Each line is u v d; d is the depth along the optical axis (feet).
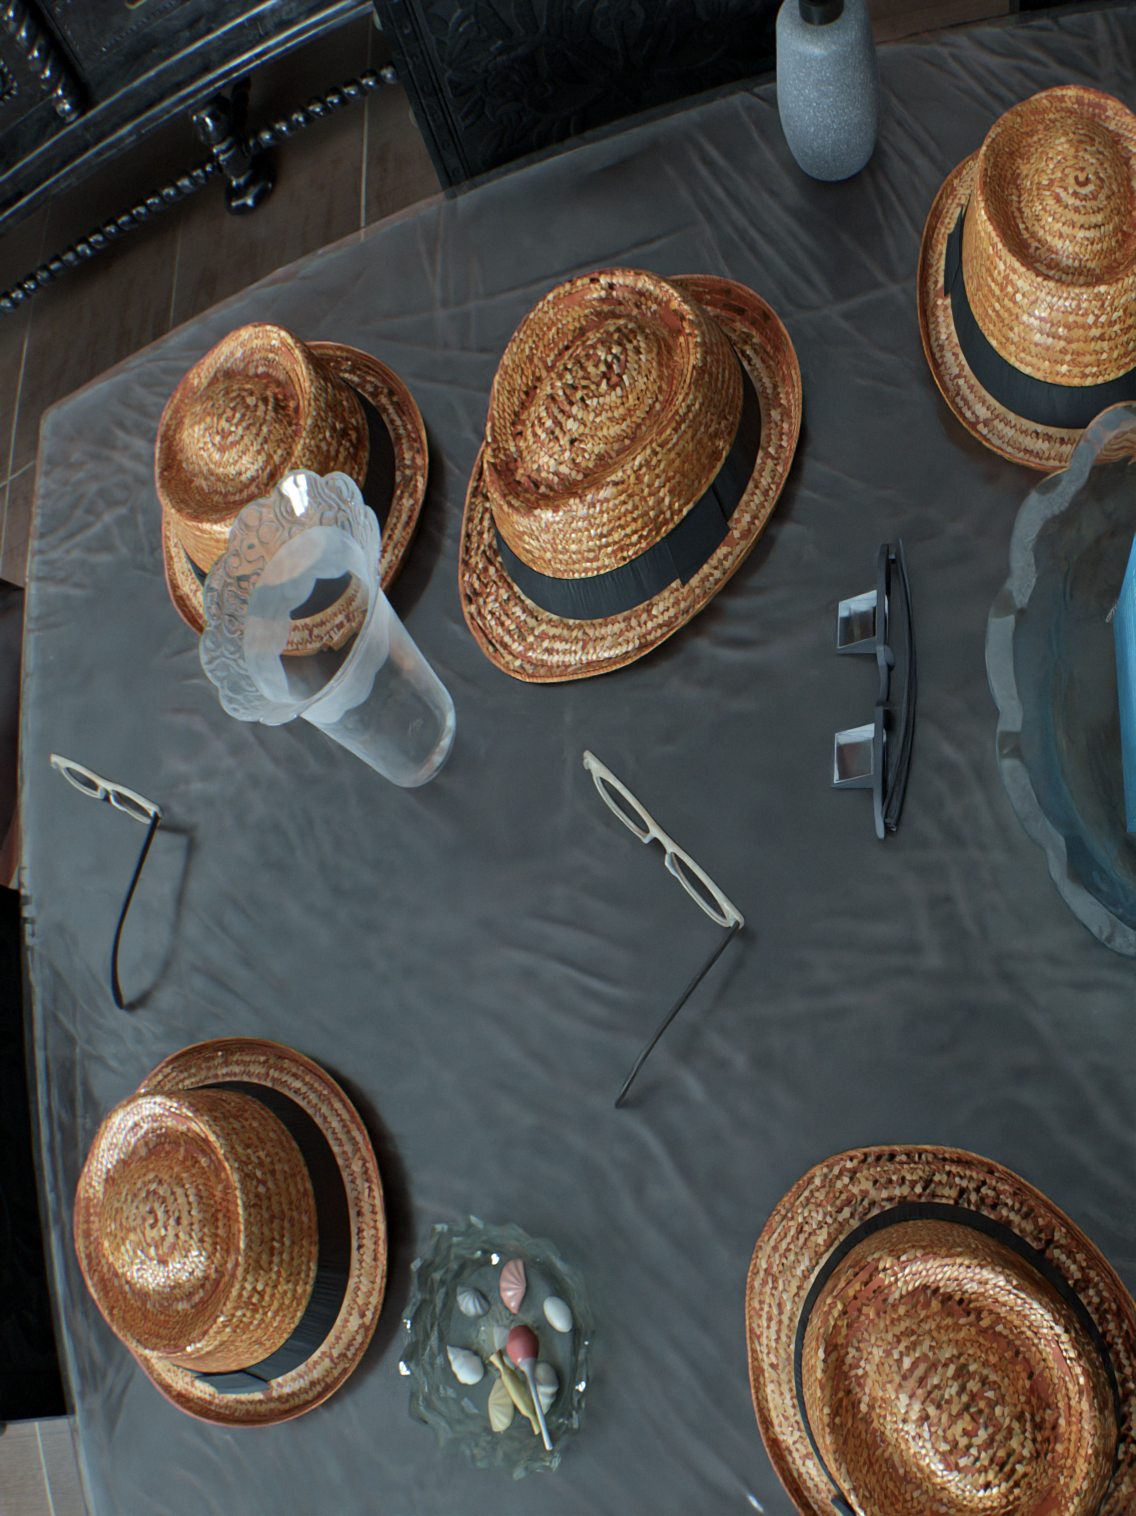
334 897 2.541
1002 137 2.551
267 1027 2.477
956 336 2.794
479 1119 2.445
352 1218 2.369
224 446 2.378
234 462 2.388
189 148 6.141
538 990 2.504
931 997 2.508
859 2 2.547
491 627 2.650
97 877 2.545
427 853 2.564
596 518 2.400
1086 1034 2.494
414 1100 2.451
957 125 2.977
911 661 2.636
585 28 3.284
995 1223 2.341
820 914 2.542
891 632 2.672
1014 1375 2.045
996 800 2.595
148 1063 2.452
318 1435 2.289
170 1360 2.033
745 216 2.912
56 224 6.078
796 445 2.700
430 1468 2.285
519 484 2.412
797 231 2.900
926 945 2.531
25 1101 2.960
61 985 2.485
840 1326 2.069
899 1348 2.026
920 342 2.828
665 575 2.614
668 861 2.499
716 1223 2.410
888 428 2.778
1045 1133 2.453
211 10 4.899
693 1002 2.503
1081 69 3.027
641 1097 2.461
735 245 2.892
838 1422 2.011
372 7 5.248
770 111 2.988
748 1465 2.307
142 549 2.735
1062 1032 2.495
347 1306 2.328
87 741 2.621
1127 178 2.572
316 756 2.611
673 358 2.485
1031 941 2.533
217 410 2.383
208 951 2.511
